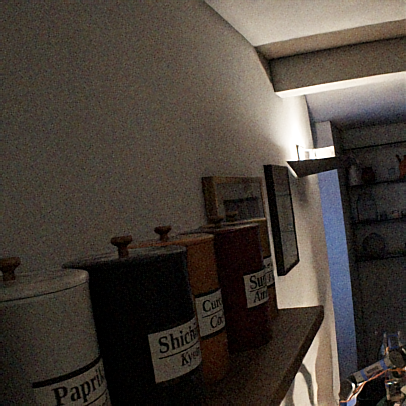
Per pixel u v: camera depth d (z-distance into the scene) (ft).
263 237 2.540
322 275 7.855
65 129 1.964
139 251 1.430
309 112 10.667
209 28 3.931
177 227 2.877
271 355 1.963
